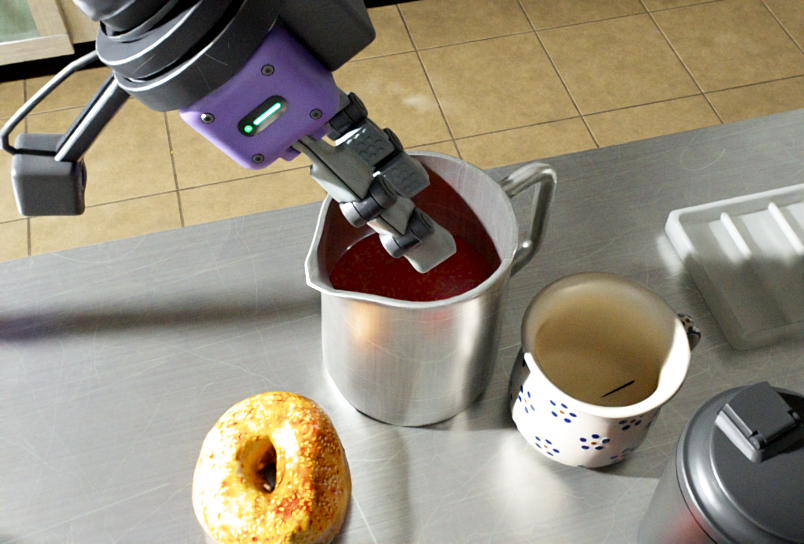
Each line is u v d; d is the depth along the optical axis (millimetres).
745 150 662
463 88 1989
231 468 472
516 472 508
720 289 586
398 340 443
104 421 524
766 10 2169
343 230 499
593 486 504
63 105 1940
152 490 499
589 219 621
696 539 385
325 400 534
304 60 281
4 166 1832
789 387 543
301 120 289
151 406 530
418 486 502
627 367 532
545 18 2139
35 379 540
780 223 621
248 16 262
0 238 1720
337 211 475
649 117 1942
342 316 456
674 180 643
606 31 2113
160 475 504
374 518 491
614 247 606
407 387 480
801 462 370
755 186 641
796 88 2004
